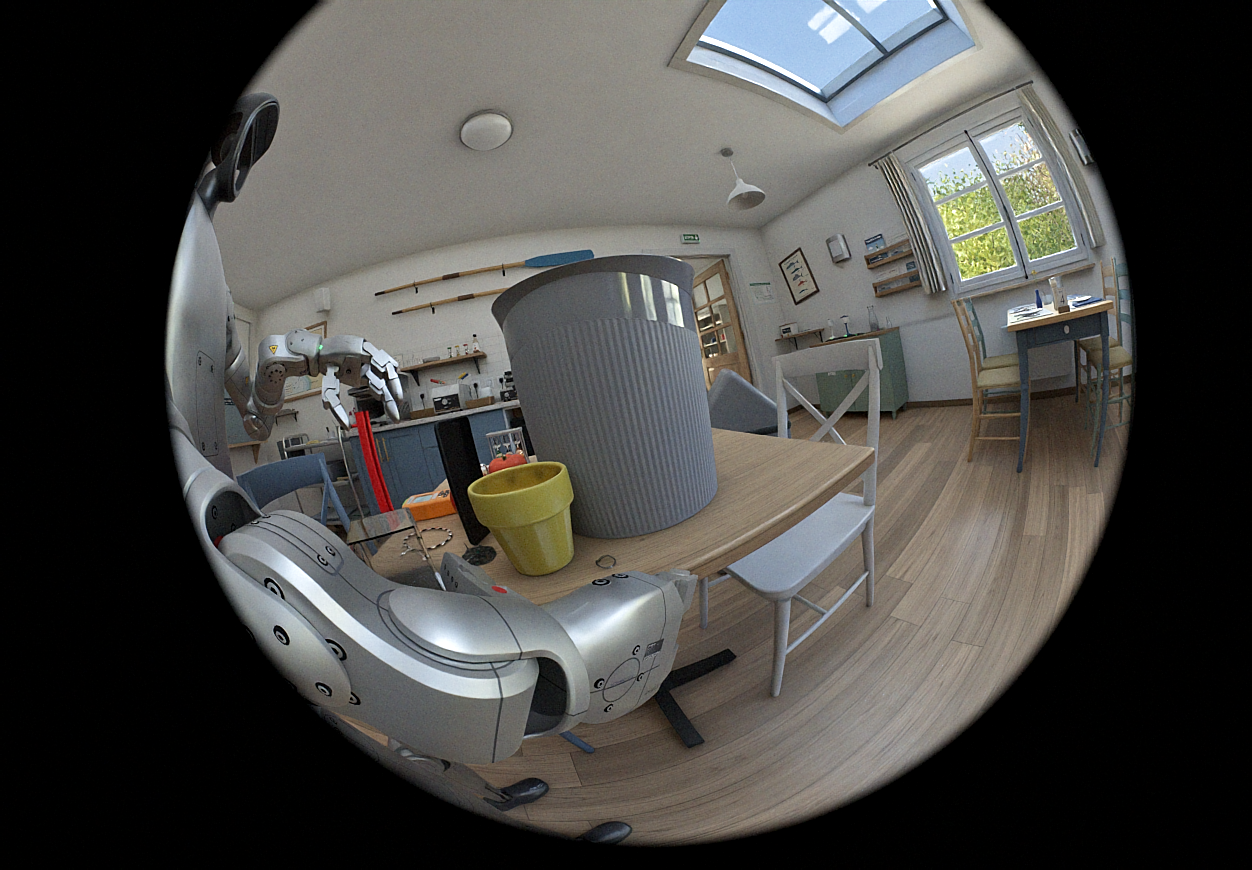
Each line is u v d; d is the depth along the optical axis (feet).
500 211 7.122
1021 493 1.583
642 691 0.270
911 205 5.654
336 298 6.093
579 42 2.842
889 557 2.460
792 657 1.694
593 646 0.238
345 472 5.209
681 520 1.003
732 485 1.224
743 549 0.797
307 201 2.878
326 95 1.236
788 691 1.287
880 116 4.577
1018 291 3.354
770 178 8.122
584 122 4.829
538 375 0.986
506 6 1.724
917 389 6.991
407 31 1.282
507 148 4.900
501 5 1.672
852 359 2.278
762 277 11.977
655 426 0.982
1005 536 1.298
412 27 1.268
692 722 1.199
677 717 1.216
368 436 3.812
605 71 3.607
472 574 0.378
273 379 0.546
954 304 3.404
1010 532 1.269
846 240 8.513
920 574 1.876
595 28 2.619
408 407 6.497
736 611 2.656
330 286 5.985
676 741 0.991
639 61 3.494
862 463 1.053
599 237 9.616
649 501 0.964
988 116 2.129
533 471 1.017
